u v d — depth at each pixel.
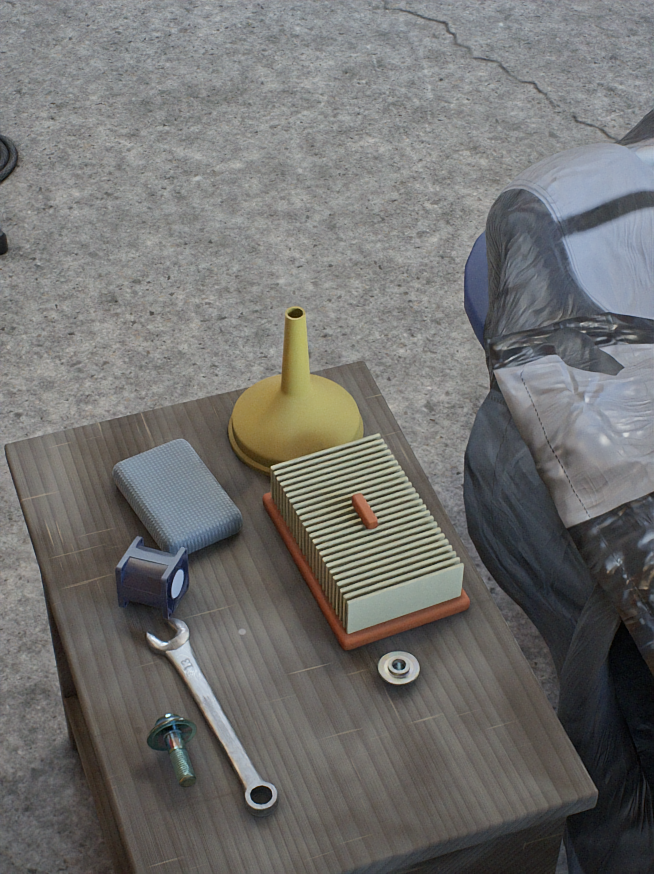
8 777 1.537
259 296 2.018
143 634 1.178
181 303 2.008
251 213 2.132
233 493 1.274
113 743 1.114
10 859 1.477
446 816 1.076
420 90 2.331
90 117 2.279
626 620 1.142
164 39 2.418
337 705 1.136
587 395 1.288
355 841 1.063
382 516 1.202
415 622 1.177
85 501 1.267
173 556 1.177
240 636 1.177
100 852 1.483
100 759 1.106
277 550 1.234
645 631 1.141
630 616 1.144
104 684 1.147
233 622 1.186
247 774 1.089
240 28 2.441
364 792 1.088
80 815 1.509
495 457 1.319
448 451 1.836
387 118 2.282
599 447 1.252
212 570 1.220
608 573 1.168
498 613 1.194
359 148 2.233
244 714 1.131
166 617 1.177
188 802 1.082
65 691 1.493
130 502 1.250
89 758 1.450
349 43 2.414
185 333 1.970
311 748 1.112
